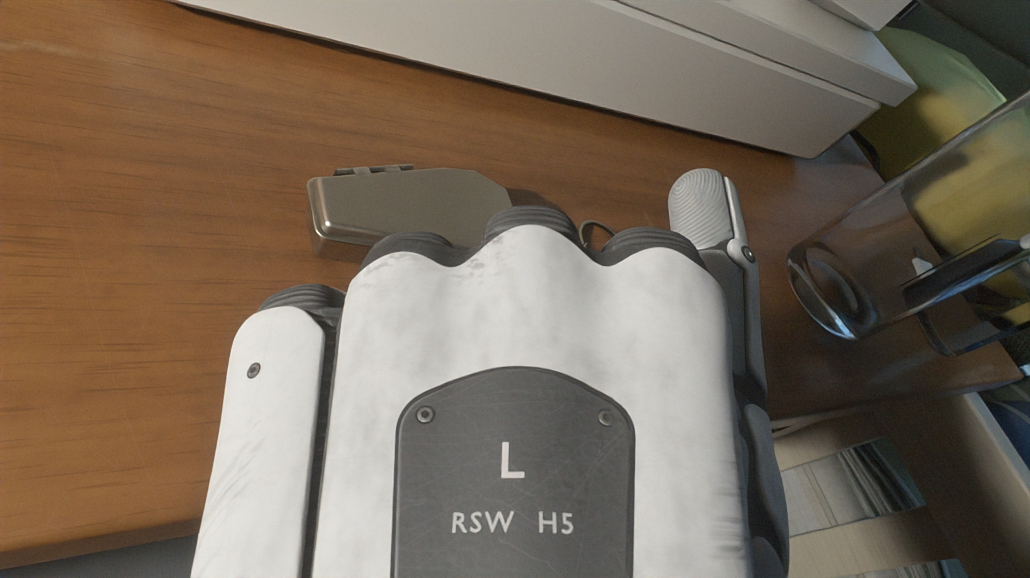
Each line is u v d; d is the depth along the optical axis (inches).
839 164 16.56
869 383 10.86
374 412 2.84
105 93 6.43
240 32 7.95
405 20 8.23
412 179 7.04
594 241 9.20
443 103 9.26
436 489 2.57
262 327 3.25
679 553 2.40
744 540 2.54
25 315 4.91
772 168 14.12
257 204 6.59
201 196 6.31
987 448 16.42
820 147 14.25
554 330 3.09
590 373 2.95
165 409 5.03
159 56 7.06
